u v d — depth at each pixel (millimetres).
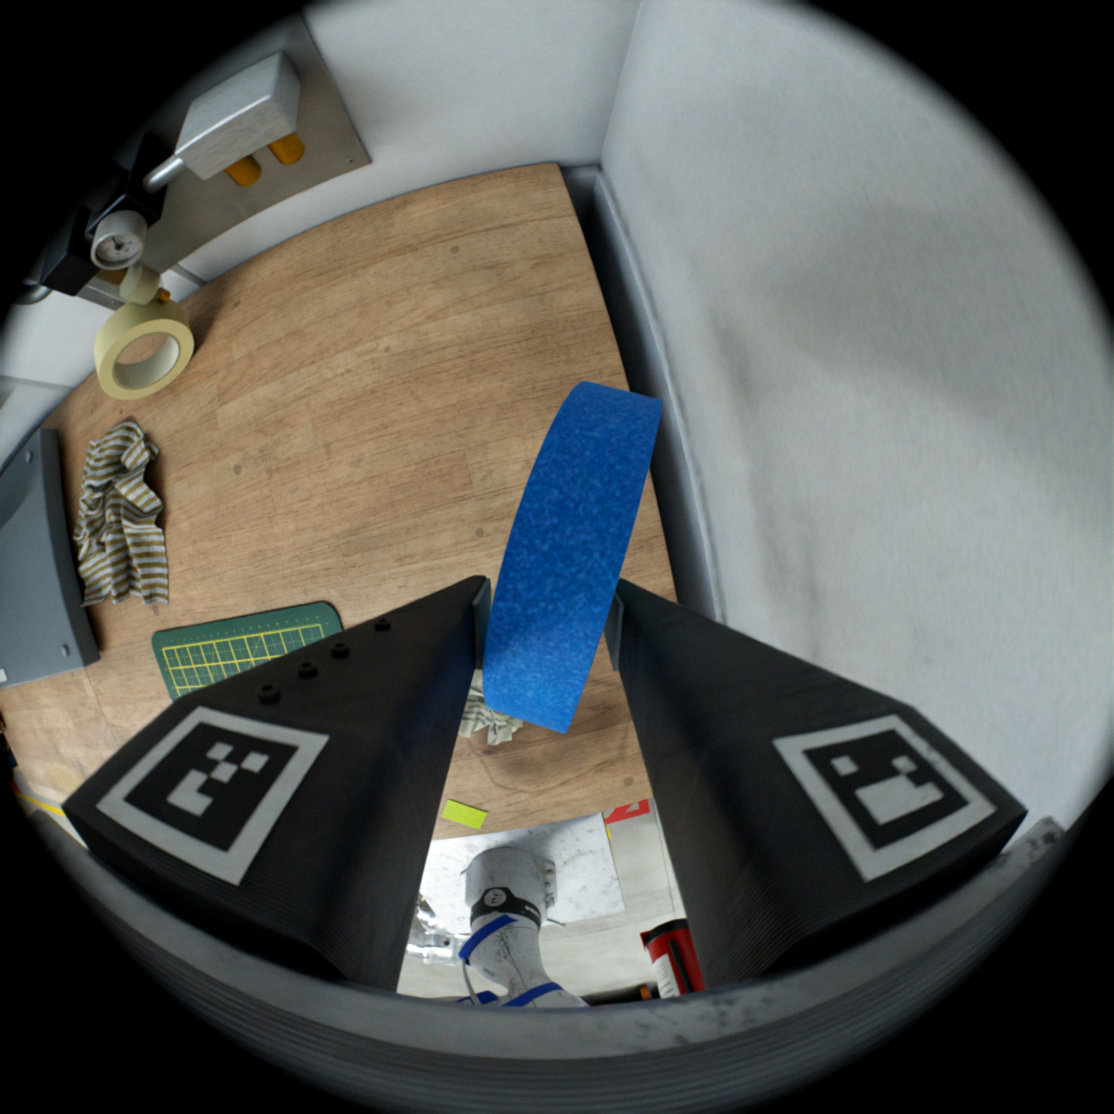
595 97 228
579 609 73
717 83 128
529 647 77
